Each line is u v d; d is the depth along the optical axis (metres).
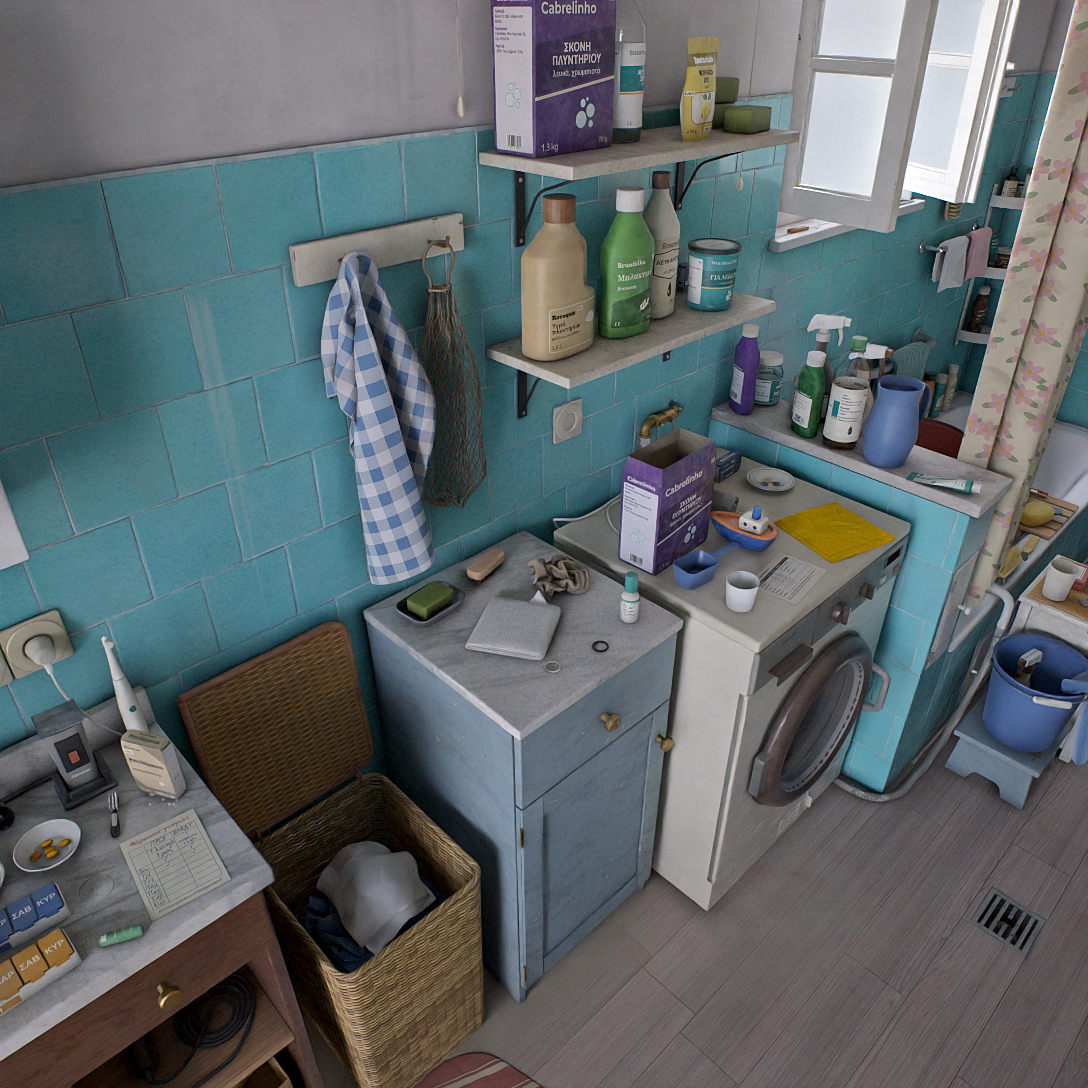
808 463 2.066
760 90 1.865
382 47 1.223
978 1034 1.753
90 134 1.008
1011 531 2.095
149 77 1.028
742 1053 1.730
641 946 1.937
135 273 1.102
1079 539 2.982
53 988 0.985
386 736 1.783
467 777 1.564
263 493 1.374
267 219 1.199
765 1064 1.711
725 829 1.815
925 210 2.656
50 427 1.103
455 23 1.288
